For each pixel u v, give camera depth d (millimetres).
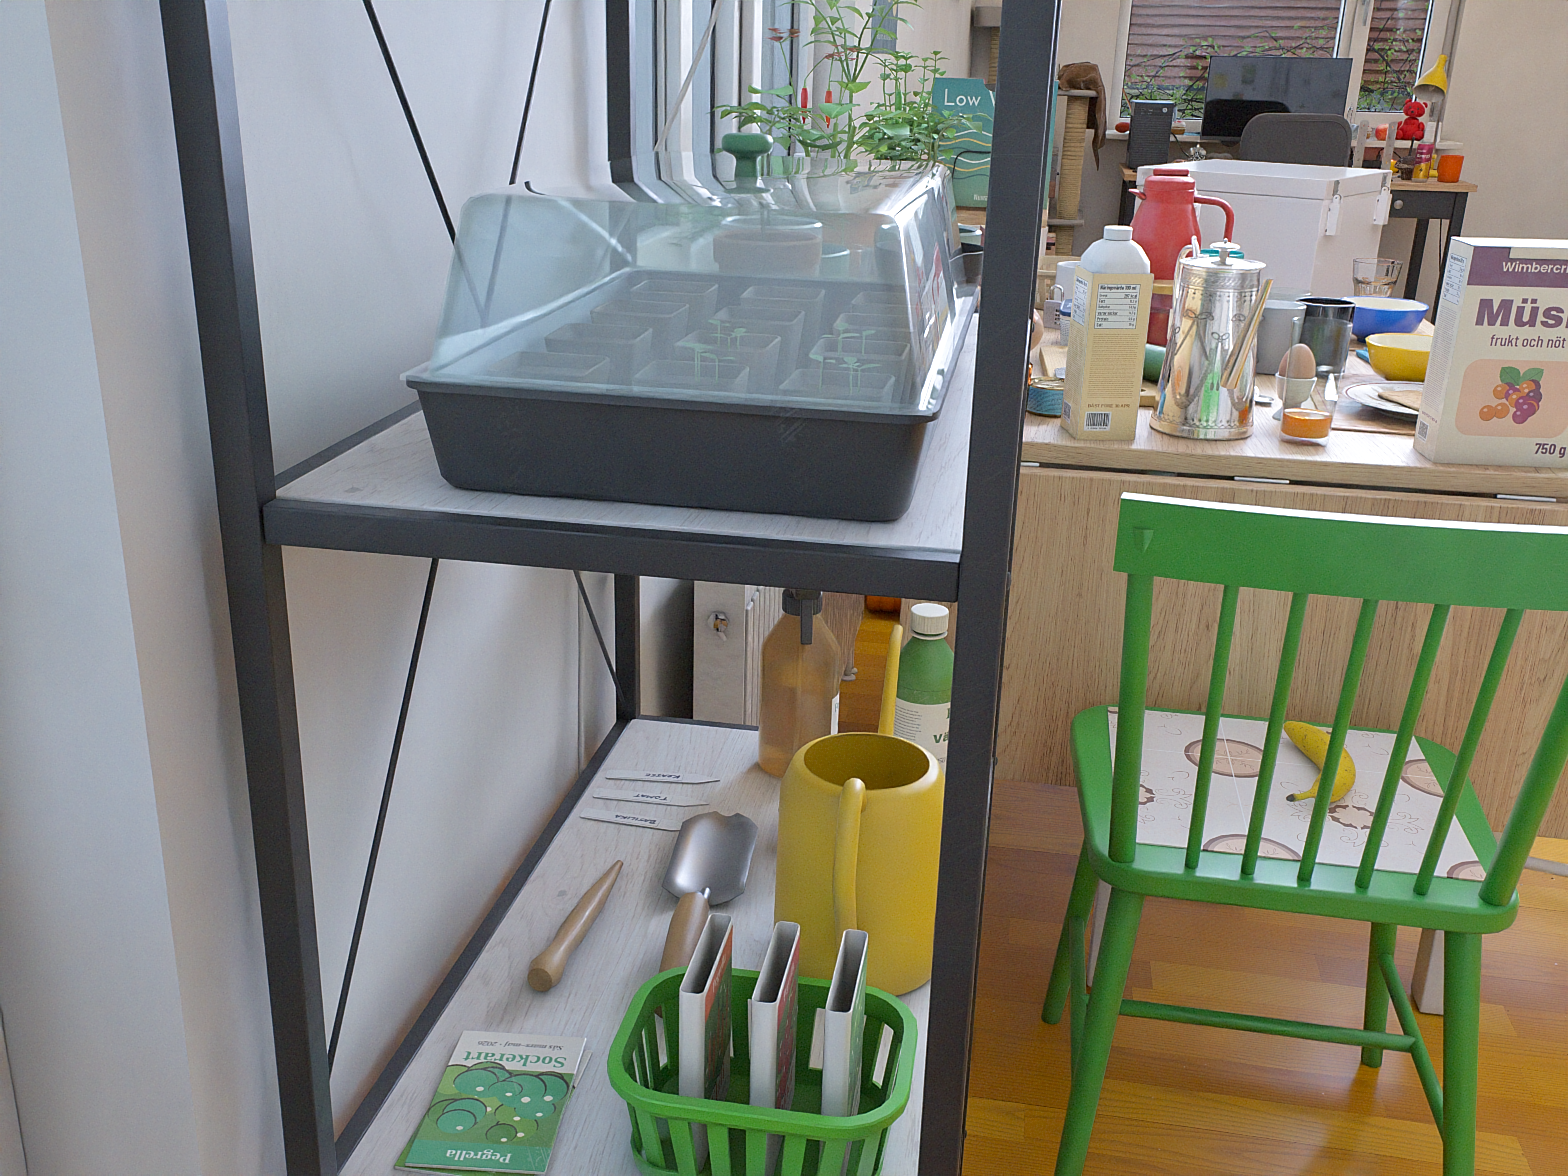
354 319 839
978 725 656
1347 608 1706
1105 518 1719
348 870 893
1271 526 1198
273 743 722
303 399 788
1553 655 1685
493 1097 896
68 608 656
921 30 4047
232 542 689
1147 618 1270
